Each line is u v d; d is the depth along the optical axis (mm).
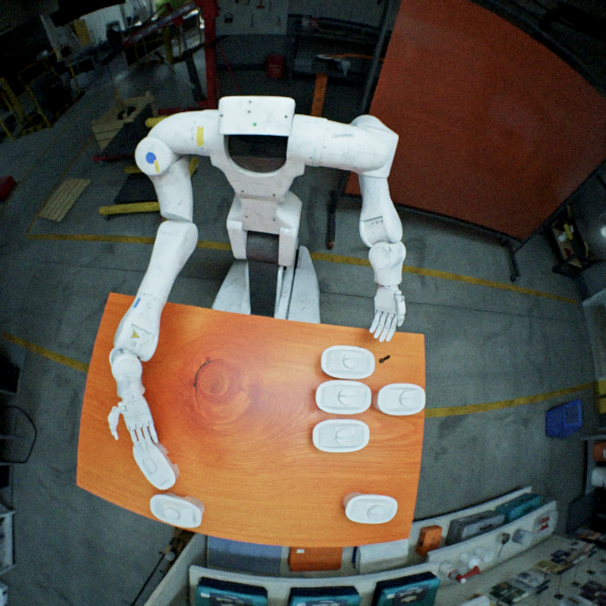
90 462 617
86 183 2028
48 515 836
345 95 3121
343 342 912
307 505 670
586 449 1329
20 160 2303
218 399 793
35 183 2073
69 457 1100
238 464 711
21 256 1653
